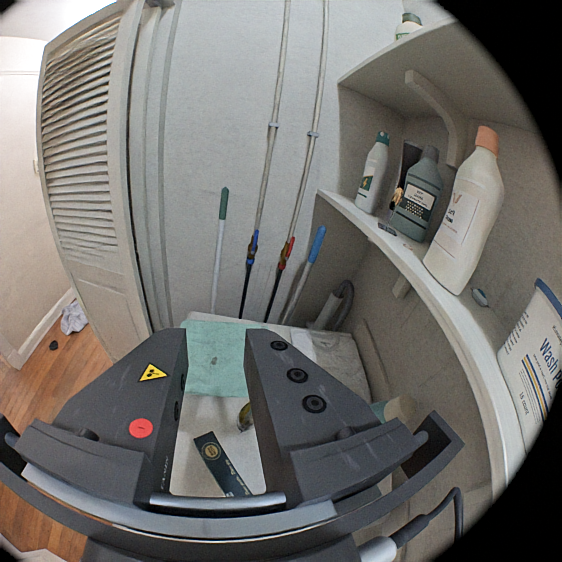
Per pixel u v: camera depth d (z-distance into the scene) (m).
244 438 0.392
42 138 0.405
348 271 0.779
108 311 0.886
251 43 0.319
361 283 0.716
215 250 0.817
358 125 0.434
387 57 0.124
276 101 0.424
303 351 0.577
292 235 0.690
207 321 0.667
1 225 0.802
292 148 0.539
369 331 0.594
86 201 0.553
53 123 0.379
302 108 0.448
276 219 0.701
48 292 1.451
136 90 0.389
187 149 0.585
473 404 0.117
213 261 0.850
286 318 0.769
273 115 0.456
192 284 0.943
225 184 0.650
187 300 1.013
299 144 0.526
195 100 0.474
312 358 0.559
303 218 0.681
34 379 1.012
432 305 0.146
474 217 0.100
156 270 0.858
